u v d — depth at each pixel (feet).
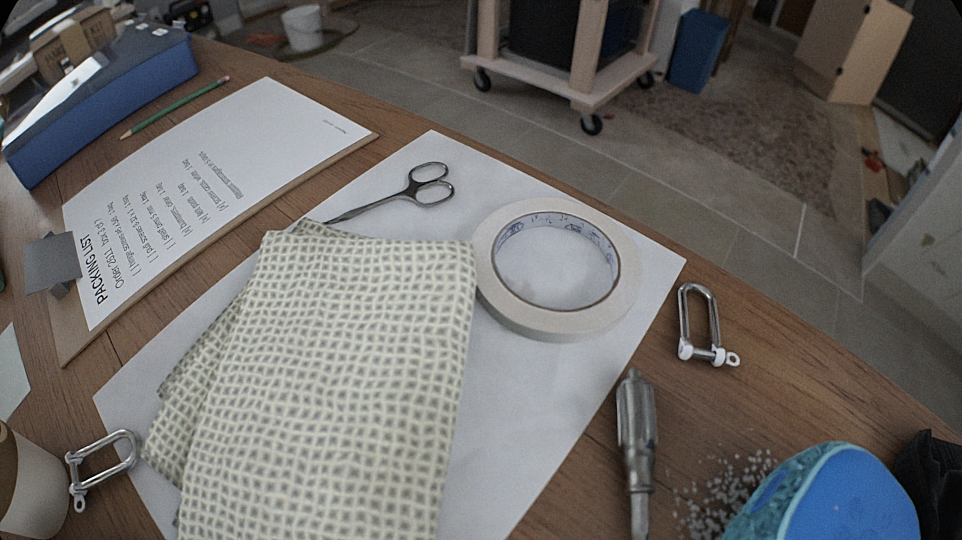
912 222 3.281
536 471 0.622
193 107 1.319
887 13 5.303
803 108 6.802
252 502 0.503
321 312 0.696
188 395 0.626
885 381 0.696
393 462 0.551
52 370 0.662
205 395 0.632
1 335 0.694
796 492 0.421
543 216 0.911
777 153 5.601
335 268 0.752
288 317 0.698
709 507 0.577
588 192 4.762
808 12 9.680
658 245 0.914
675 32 5.982
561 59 5.119
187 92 1.408
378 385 0.606
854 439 0.624
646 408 0.624
